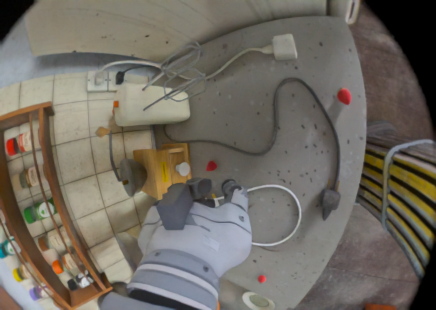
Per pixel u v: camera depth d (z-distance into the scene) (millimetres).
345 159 141
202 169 363
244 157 275
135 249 282
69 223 248
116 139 368
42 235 210
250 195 289
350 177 140
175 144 389
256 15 134
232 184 173
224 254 85
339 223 165
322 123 154
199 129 331
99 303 317
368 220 493
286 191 232
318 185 186
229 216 101
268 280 306
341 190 156
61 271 215
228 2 111
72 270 281
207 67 258
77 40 118
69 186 277
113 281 405
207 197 379
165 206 83
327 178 172
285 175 226
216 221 100
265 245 287
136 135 418
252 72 203
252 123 241
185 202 99
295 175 213
